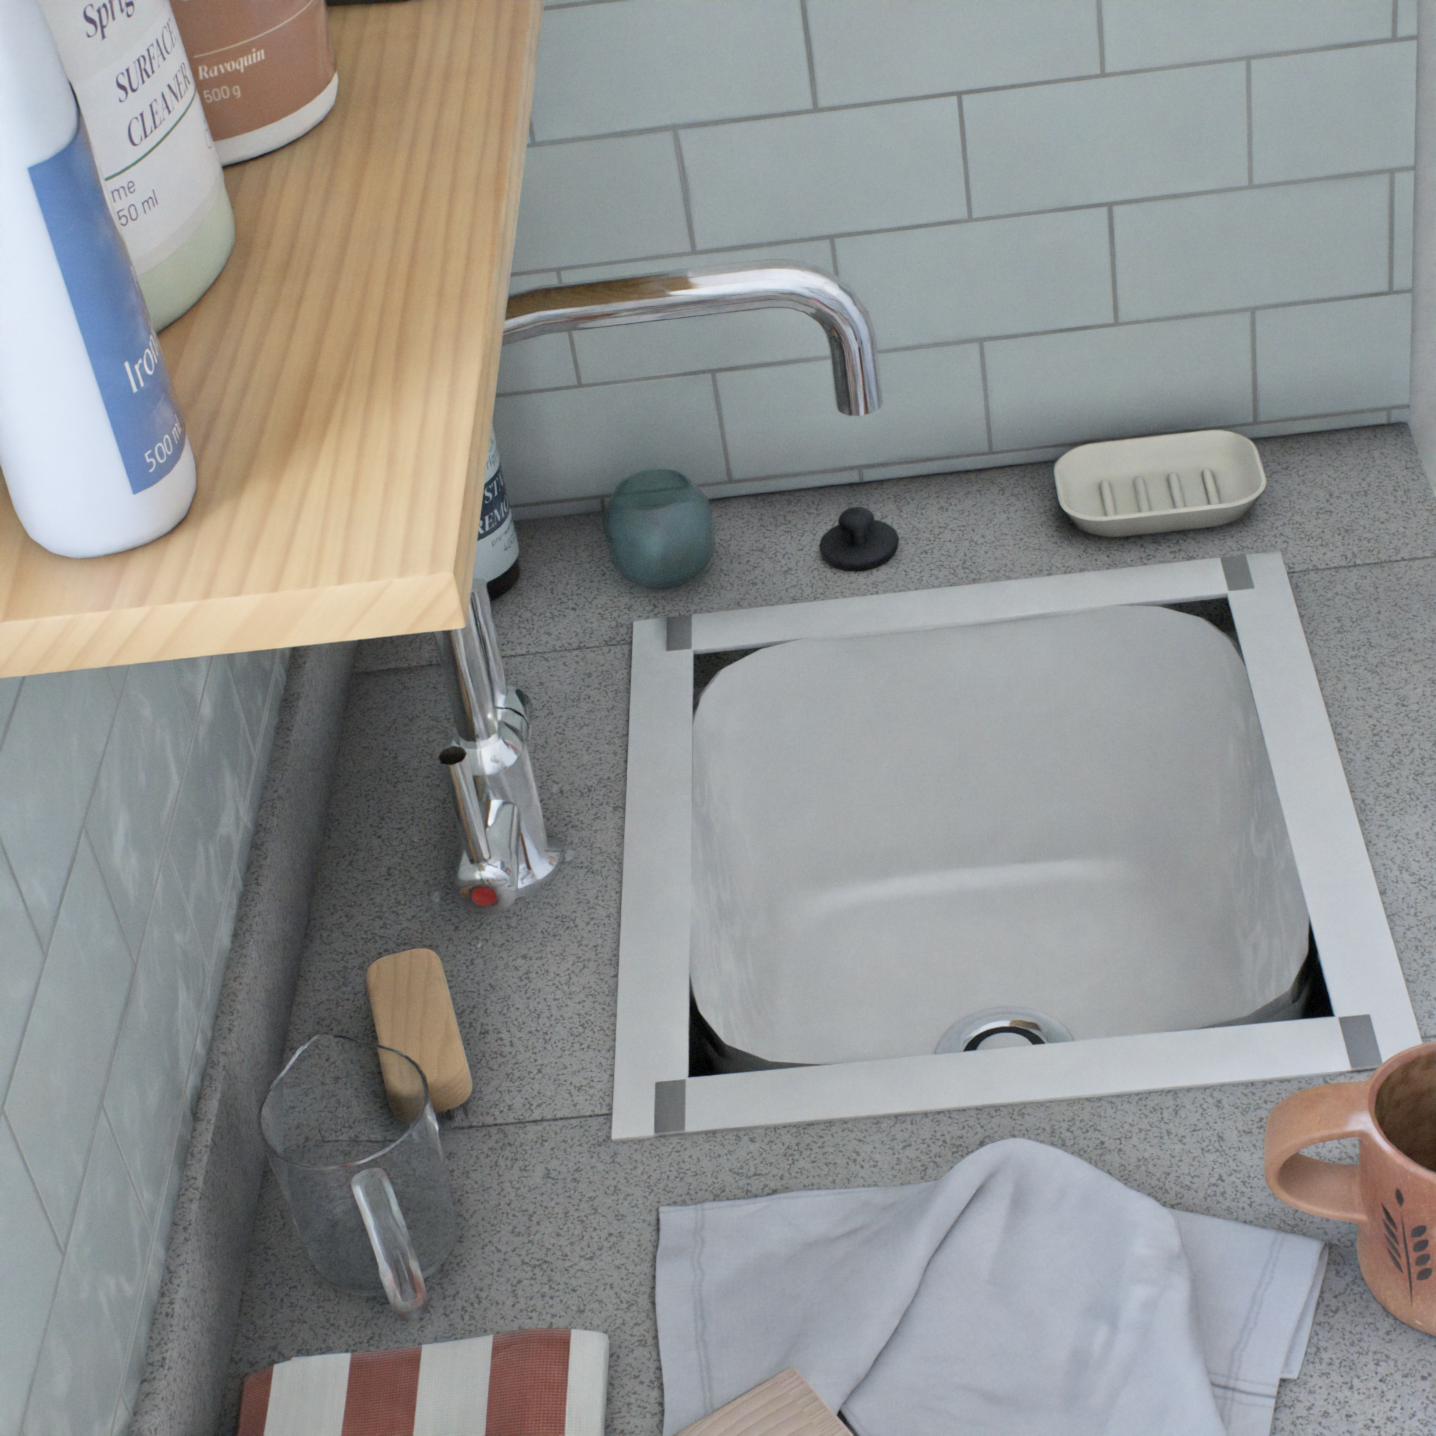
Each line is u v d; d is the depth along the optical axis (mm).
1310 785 1350
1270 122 1478
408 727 1487
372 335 797
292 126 902
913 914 1563
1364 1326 1089
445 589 697
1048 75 1462
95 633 705
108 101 773
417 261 831
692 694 1475
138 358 698
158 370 711
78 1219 1006
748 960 1494
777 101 1470
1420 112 1483
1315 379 1576
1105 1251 1095
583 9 1438
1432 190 1511
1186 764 1523
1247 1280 1108
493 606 1568
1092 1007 1488
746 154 1489
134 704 1144
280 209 871
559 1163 1216
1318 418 1591
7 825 975
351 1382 1119
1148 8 1439
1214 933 1505
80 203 671
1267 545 1517
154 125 793
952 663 1511
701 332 1556
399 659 1539
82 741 1070
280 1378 1127
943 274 1534
